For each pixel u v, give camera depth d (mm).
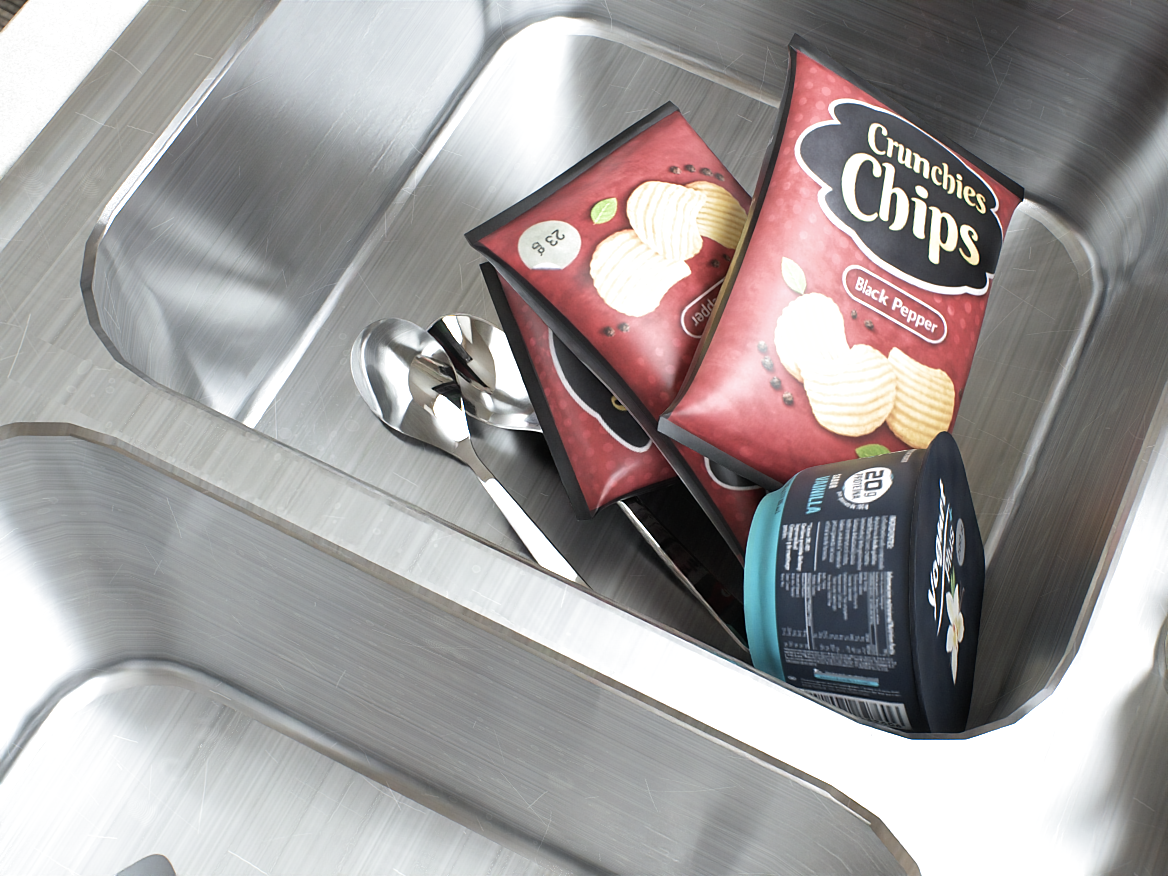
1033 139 736
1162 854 459
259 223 638
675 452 607
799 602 516
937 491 528
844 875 492
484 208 748
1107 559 501
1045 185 754
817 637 514
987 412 714
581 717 500
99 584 585
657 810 533
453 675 521
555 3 791
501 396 702
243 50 575
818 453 578
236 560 528
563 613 482
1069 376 719
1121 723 476
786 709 472
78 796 617
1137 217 713
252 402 692
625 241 610
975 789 464
